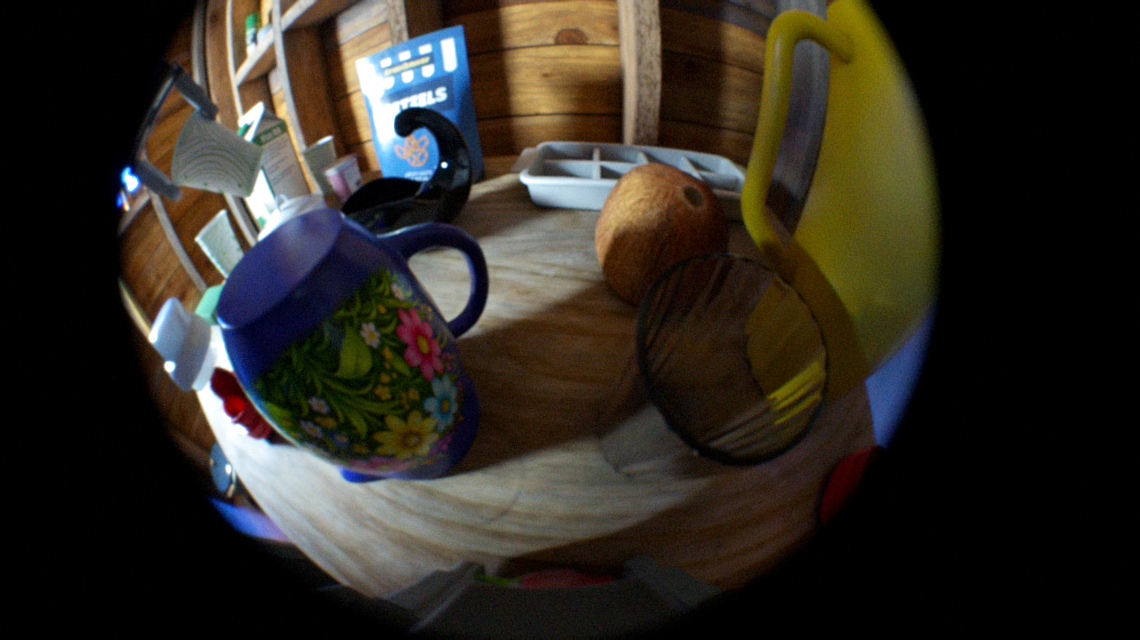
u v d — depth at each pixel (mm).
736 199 213
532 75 474
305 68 399
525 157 316
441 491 86
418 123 209
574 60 440
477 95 517
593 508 76
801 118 282
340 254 58
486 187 347
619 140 531
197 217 449
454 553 54
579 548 57
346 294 54
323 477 74
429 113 210
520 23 402
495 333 171
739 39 307
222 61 301
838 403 58
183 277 349
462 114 300
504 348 161
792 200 362
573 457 102
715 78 386
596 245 207
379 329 59
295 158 324
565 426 117
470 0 373
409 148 310
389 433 55
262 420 79
